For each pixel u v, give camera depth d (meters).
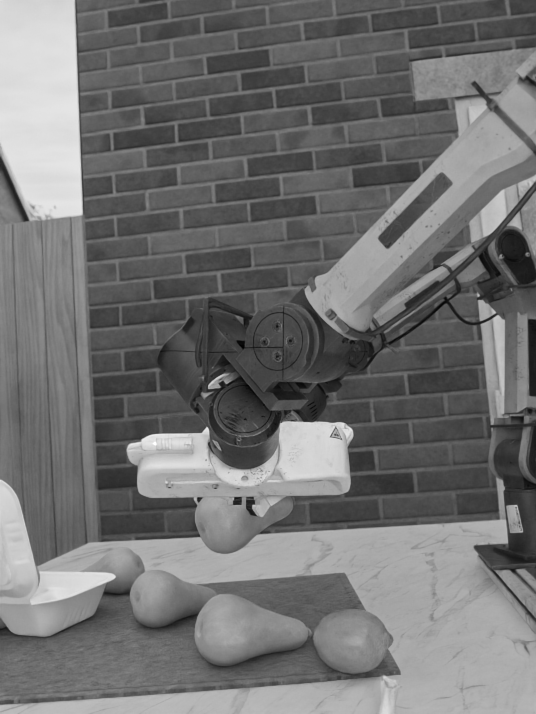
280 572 1.064
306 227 2.164
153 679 0.625
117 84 2.284
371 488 2.071
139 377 2.186
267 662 0.650
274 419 0.531
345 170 2.166
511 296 0.912
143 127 2.262
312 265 2.151
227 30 2.256
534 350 0.905
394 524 2.054
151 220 2.228
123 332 2.206
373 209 2.146
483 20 2.156
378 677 0.600
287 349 0.489
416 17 2.180
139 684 0.615
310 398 0.810
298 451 0.598
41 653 0.724
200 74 2.251
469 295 2.088
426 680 0.584
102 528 2.160
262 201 2.189
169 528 2.133
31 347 2.241
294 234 2.167
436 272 0.885
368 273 0.469
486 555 0.900
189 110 2.246
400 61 2.175
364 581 0.962
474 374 2.064
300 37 2.222
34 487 2.198
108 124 2.276
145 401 2.178
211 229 2.201
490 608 0.780
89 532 2.164
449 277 0.484
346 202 2.156
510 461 0.893
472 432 2.050
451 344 2.082
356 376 2.108
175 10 2.283
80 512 2.173
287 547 1.274
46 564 1.272
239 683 0.601
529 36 2.134
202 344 0.546
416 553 1.126
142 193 2.240
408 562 1.062
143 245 2.224
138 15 2.298
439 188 0.444
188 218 2.212
